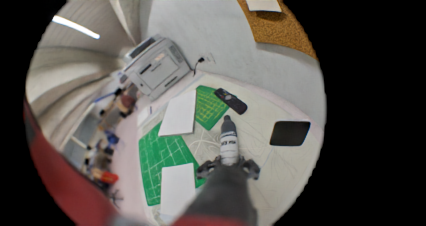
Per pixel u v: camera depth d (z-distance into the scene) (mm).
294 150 81
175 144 405
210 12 222
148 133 593
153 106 834
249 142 222
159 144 465
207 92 508
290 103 155
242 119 287
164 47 683
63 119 813
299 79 81
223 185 69
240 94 357
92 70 1000
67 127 1378
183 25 430
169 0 273
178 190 244
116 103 4007
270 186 86
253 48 211
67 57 477
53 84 261
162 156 399
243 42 232
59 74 343
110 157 2848
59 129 1025
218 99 424
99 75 1356
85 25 441
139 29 1059
